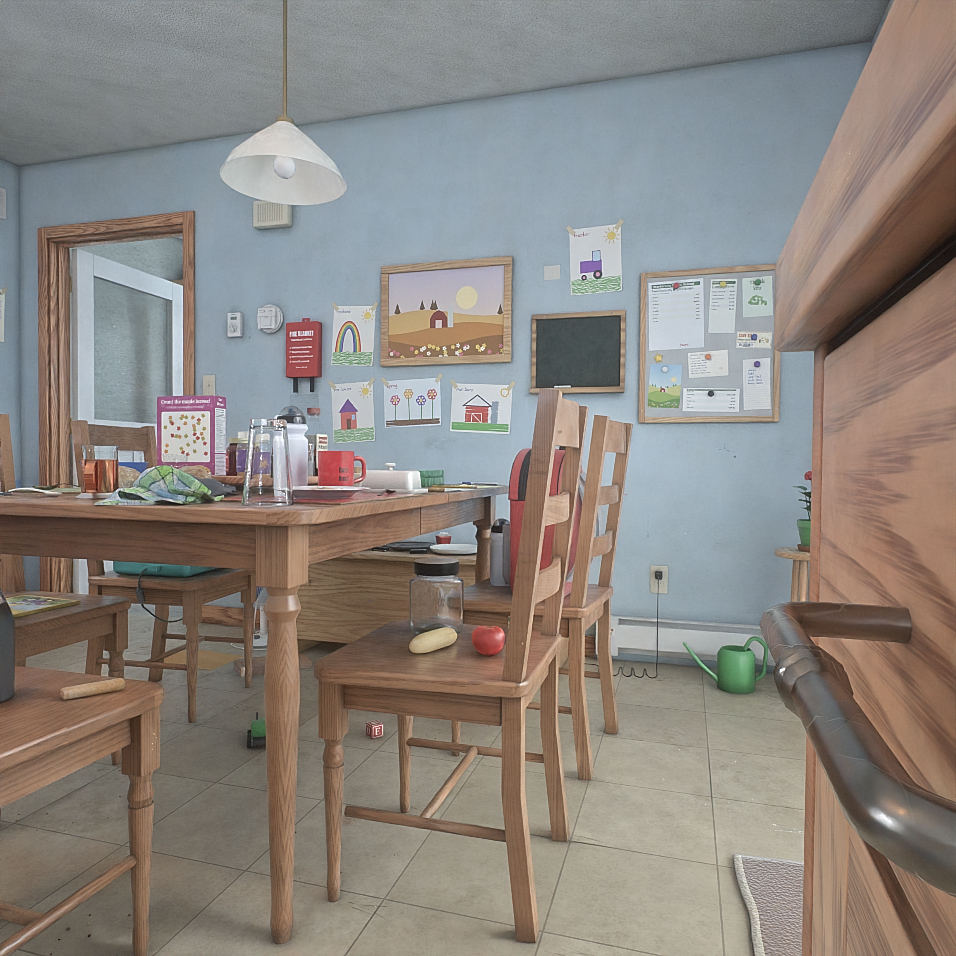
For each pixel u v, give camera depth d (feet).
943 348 0.461
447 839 4.955
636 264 9.392
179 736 6.759
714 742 6.731
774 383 8.877
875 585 0.616
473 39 8.567
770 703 7.850
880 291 0.618
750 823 5.214
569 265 9.651
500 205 9.915
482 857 4.732
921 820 0.219
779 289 0.910
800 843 4.944
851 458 0.713
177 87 9.731
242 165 6.173
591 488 5.821
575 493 4.867
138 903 3.709
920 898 0.488
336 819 4.216
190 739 6.689
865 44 8.553
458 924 4.043
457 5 7.933
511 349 9.883
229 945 3.851
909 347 0.532
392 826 5.125
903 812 0.224
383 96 9.921
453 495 5.835
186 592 7.047
